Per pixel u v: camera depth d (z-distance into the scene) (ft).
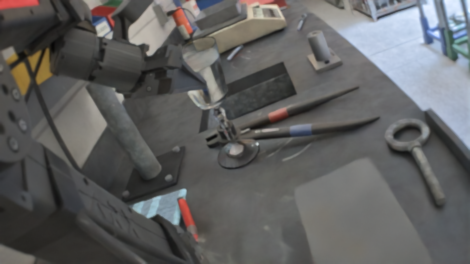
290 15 4.817
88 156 2.575
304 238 1.449
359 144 1.815
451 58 7.431
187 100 3.546
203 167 2.313
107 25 2.253
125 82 1.311
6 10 0.573
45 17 0.835
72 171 0.630
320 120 2.185
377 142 1.758
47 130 2.192
